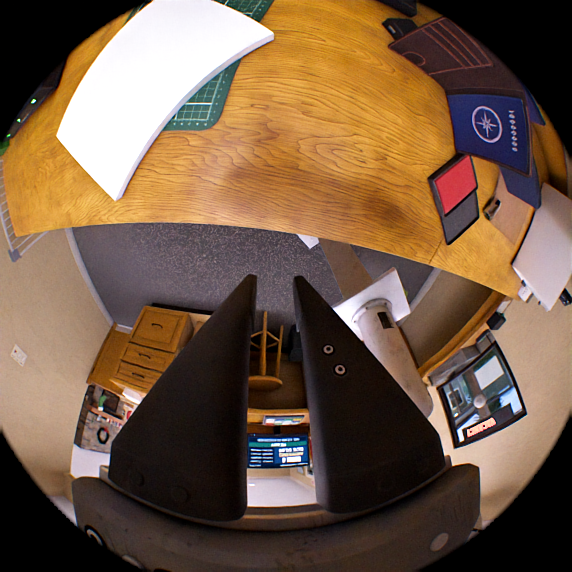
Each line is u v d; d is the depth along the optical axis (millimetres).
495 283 325
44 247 569
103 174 128
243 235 1190
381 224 226
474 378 1594
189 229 1125
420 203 199
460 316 1057
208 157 163
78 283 1101
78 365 990
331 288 1536
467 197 165
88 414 1823
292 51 77
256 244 1241
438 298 1347
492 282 321
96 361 1294
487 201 170
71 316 988
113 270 1270
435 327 1335
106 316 1614
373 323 401
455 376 957
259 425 1394
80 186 134
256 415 1023
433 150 143
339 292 1571
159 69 60
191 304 1595
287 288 1514
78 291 1106
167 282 1411
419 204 201
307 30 51
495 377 2060
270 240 1226
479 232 218
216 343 56
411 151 152
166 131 130
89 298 1294
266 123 143
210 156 162
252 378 1234
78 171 117
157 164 155
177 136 138
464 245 241
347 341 60
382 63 72
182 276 1380
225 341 57
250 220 220
